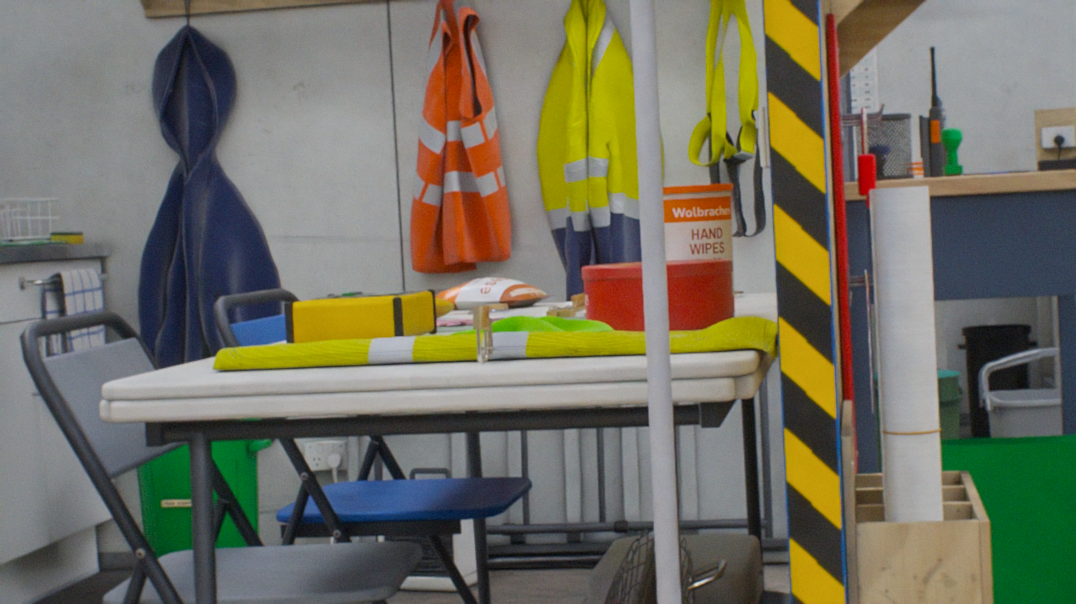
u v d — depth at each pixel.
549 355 1.998
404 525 2.858
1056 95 7.182
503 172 4.831
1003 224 2.377
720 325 2.001
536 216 4.822
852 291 2.407
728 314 2.402
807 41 1.627
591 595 2.858
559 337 2.003
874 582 1.672
